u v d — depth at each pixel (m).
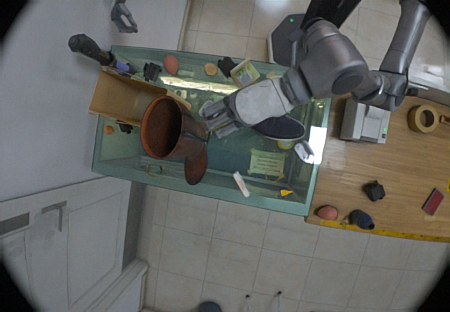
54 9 0.643
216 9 1.817
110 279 1.559
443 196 0.822
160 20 1.408
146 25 1.258
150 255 1.986
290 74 0.340
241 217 1.873
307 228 1.814
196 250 1.932
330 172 0.891
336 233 1.788
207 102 0.880
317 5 1.161
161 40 1.490
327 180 0.894
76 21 0.758
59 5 0.658
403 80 0.500
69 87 0.809
